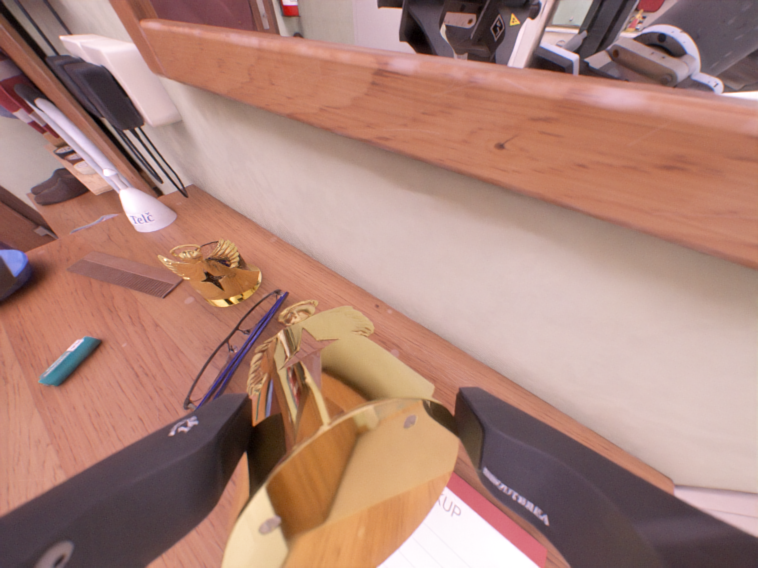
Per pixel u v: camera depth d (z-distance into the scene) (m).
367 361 0.088
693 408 0.141
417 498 0.082
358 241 0.243
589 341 0.154
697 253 0.095
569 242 0.121
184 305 0.290
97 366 0.242
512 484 0.063
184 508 0.054
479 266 0.168
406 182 0.158
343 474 0.061
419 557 0.158
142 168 0.689
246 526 0.051
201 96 0.240
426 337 0.270
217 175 0.361
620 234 0.106
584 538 0.051
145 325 0.272
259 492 0.051
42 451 0.197
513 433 0.064
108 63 0.242
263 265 0.335
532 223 0.126
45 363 0.243
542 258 0.136
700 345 0.116
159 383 0.233
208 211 0.414
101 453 0.197
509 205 0.127
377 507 0.072
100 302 0.291
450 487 0.181
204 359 0.249
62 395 0.224
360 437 0.061
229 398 0.074
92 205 0.991
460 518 0.171
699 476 0.174
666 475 0.195
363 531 0.072
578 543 0.052
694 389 0.133
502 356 0.224
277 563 0.059
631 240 0.105
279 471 0.052
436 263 0.193
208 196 0.445
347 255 0.278
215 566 0.160
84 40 0.261
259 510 0.052
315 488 0.058
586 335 0.152
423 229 0.177
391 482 0.072
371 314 0.288
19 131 0.989
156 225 0.377
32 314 0.278
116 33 0.260
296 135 0.193
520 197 0.121
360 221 0.218
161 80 0.269
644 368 0.143
